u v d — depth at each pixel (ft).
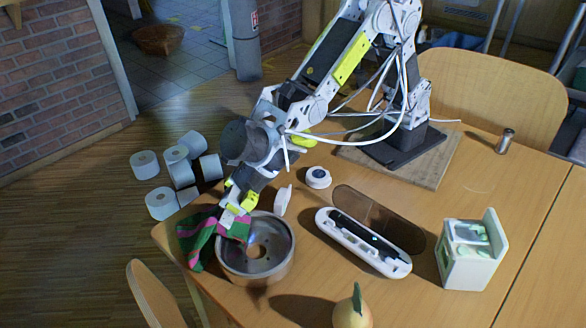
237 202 1.979
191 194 5.559
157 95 8.805
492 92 3.370
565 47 4.552
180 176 6.020
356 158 2.939
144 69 9.920
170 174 6.285
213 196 2.722
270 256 2.259
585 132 5.619
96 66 6.846
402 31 2.057
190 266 2.215
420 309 2.001
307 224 2.486
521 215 2.480
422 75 3.673
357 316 1.698
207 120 7.893
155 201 5.635
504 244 1.806
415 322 1.947
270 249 2.299
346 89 8.703
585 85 4.721
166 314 1.862
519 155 2.955
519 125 3.287
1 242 5.535
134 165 6.319
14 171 6.553
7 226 5.776
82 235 5.583
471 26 10.919
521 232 2.372
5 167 6.421
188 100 8.571
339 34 1.924
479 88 3.433
